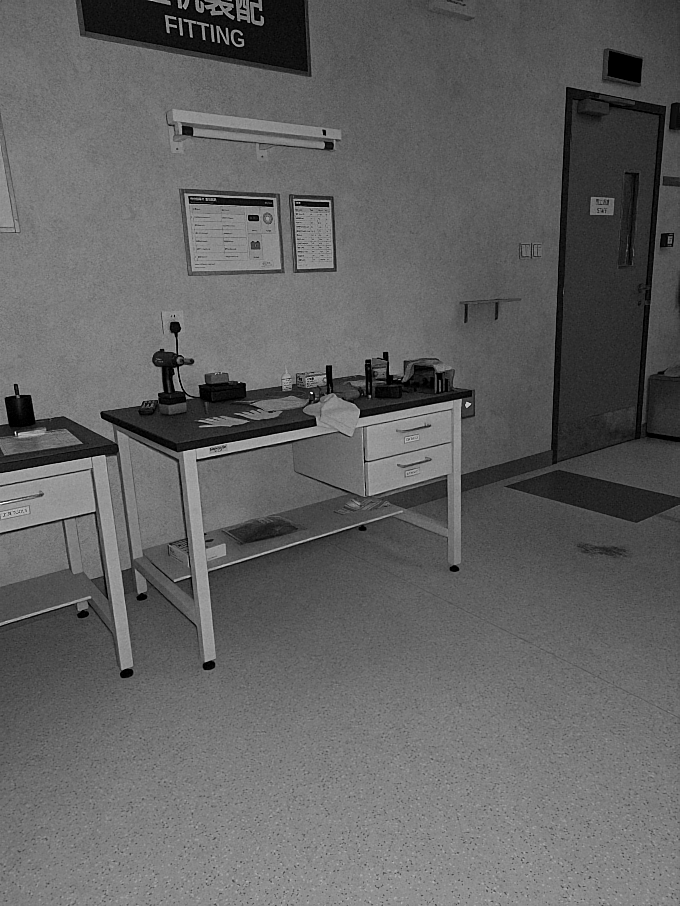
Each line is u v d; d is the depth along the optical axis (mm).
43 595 2207
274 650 2161
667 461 4103
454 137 3220
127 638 2025
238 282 2682
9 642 2298
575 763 1608
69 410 2382
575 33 3589
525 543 2937
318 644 2185
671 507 3302
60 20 2163
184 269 2541
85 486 1874
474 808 1485
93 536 2514
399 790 1546
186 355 2605
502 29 3279
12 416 2165
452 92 3164
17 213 2173
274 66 2605
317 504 2995
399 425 2365
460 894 1283
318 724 1788
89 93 2246
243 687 1969
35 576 2415
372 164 2966
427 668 2022
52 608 2124
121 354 2456
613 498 3464
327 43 2734
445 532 2674
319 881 1324
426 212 3198
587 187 3879
